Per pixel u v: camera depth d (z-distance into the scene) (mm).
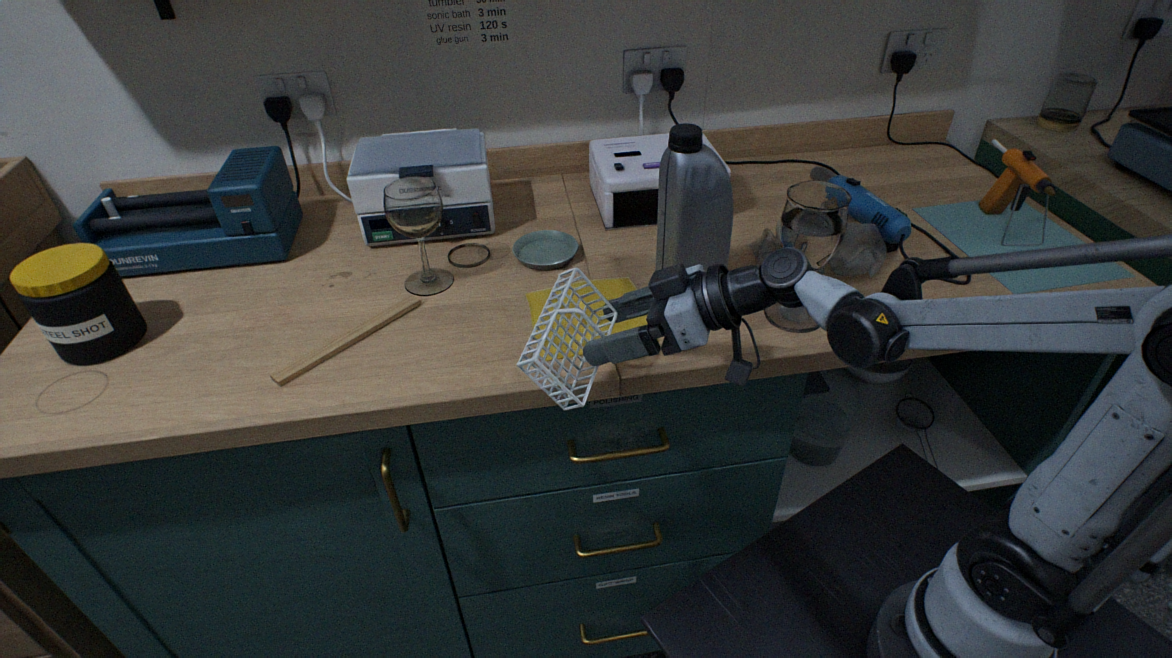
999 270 526
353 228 1131
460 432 870
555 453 925
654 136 1184
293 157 1151
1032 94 1362
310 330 914
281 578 1002
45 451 751
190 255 1012
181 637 1051
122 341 871
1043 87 1356
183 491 859
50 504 834
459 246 1071
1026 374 1196
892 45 1239
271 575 994
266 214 993
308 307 956
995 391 1279
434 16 1089
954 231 1086
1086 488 452
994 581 521
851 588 749
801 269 639
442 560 1033
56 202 1170
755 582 756
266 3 1038
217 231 1021
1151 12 1285
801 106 1293
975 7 1231
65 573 909
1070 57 1325
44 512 834
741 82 1244
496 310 942
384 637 1149
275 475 869
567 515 1016
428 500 956
